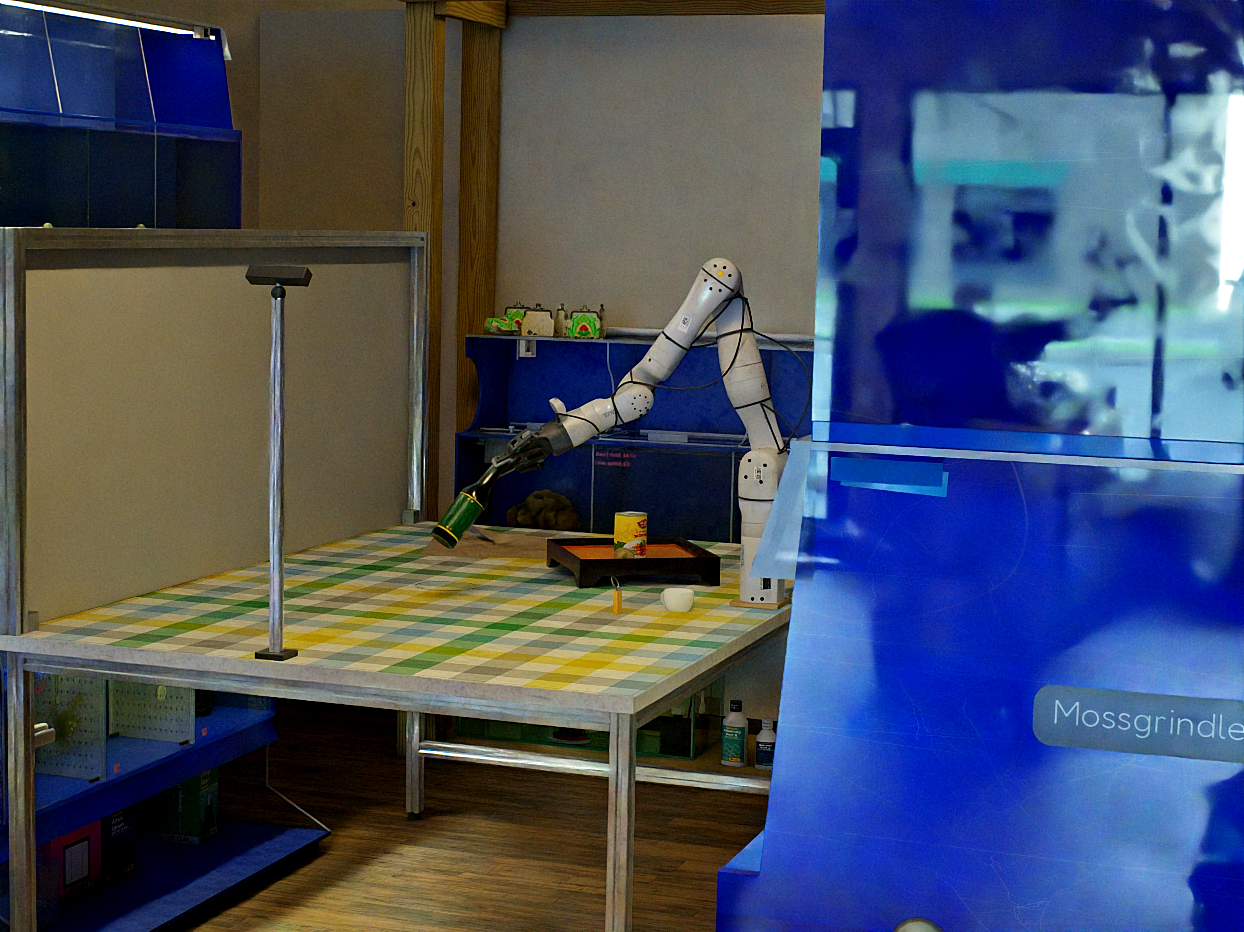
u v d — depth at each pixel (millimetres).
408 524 5981
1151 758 1203
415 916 5259
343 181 7292
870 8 1213
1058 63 1183
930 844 1248
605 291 7036
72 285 4454
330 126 7287
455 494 6687
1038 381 1203
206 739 5491
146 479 4763
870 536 1242
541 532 5888
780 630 4830
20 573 4286
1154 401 1184
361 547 5542
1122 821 1212
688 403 6832
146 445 4754
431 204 6608
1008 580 1219
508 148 7094
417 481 6009
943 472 1224
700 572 5066
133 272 4665
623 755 3888
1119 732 1207
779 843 1277
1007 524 1216
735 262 6889
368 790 6411
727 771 6499
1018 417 1208
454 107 7140
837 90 1223
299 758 6770
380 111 7225
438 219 6663
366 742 7000
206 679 4163
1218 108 1159
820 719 1261
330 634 4374
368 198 7269
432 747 6063
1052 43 1183
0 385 4230
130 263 4651
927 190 1212
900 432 1230
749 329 4822
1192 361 1176
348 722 7271
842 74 1221
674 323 4801
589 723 3903
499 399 6963
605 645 4329
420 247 5939
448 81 7138
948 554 1228
